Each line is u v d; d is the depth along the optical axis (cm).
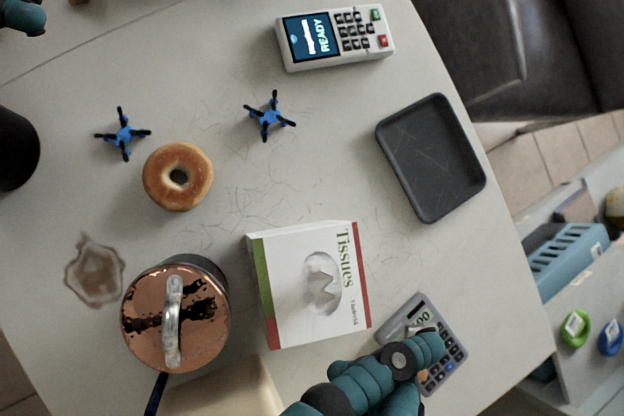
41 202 44.5
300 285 39.7
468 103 83.1
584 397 89.7
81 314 45.5
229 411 36.8
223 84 50.0
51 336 44.5
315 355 52.3
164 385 43.2
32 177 44.2
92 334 45.7
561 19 98.3
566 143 157.2
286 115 51.9
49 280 44.6
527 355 60.8
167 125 48.3
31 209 44.2
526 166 151.3
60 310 44.8
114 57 46.7
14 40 43.4
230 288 49.9
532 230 137.3
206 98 49.5
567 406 88.3
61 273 45.0
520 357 60.4
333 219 53.1
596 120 162.7
